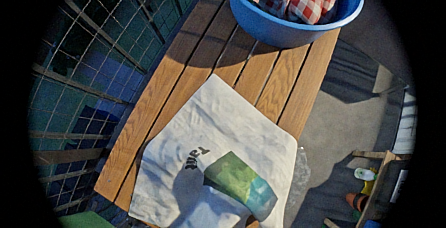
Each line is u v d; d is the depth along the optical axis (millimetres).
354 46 899
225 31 397
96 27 256
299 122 365
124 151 358
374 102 1161
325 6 318
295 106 371
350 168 1094
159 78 381
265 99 373
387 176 775
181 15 488
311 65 384
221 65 385
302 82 378
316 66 384
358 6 281
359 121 1141
